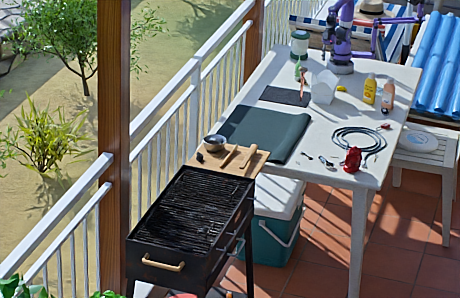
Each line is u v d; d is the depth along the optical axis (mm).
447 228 5303
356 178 4497
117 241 4343
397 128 4930
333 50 5159
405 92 5294
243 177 4325
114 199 4250
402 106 5146
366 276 5097
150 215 3997
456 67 6439
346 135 4851
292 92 5240
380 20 5412
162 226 4268
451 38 6922
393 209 5662
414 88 5343
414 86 5364
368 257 5245
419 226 5512
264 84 5324
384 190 5842
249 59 5960
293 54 5618
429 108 5937
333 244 5346
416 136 5415
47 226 3668
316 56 5667
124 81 4026
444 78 6245
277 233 5051
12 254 3507
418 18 5335
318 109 5086
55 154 5699
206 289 3875
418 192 5830
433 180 5955
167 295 4575
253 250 5146
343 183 4500
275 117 4979
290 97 5187
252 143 4743
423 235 5434
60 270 3892
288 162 4608
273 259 5132
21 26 6612
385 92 5087
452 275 5109
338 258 5233
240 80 5903
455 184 5709
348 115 5037
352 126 4935
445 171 5196
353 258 4713
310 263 5191
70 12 6620
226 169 4384
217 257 3955
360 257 4699
